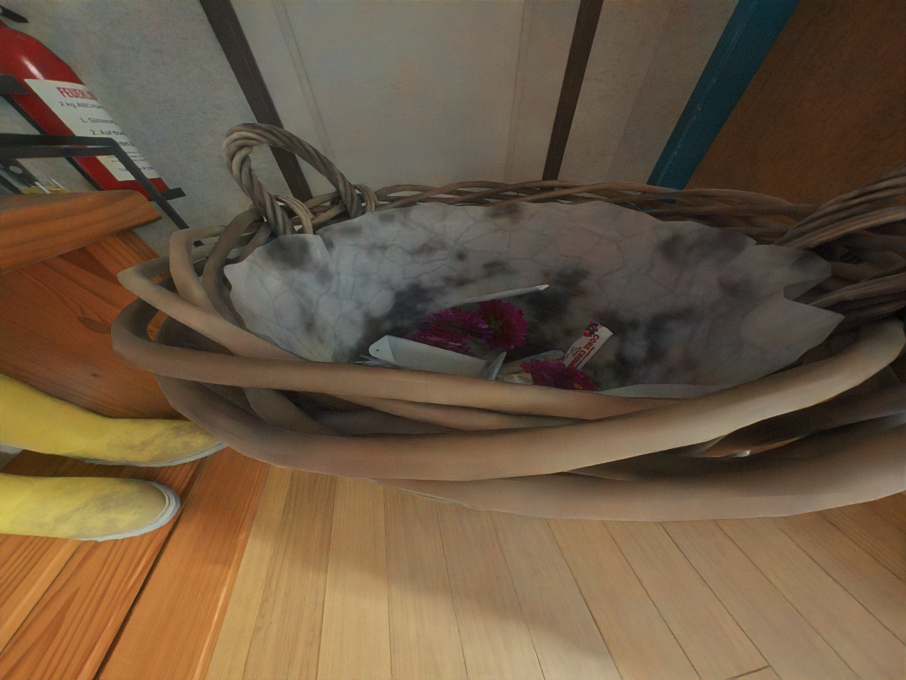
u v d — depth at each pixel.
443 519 0.358
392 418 0.097
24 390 0.258
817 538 0.329
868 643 0.260
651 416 0.055
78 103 0.472
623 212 0.352
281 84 0.717
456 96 0.800
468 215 0.436
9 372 0.296
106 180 0.545
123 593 0.242
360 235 0.370
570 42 0.754
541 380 0.397
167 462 0.331
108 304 0.255
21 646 0.217
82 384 0.330
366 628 0.278
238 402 0.109
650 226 0.334
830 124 0.595
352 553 0.330
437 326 0.576
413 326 0.569
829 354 0.135
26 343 0.272
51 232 0.157
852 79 0.556
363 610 0.289
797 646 0.260
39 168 0.486
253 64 0.679
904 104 0.509
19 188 0.274
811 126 0.621
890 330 0.112
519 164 0.978
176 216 0.451
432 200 0.437
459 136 0.879
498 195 0.438
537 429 0.059
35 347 0.277
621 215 0.355
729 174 0.784
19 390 0.255
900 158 0.525
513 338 0.507
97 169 0.529
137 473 0.333
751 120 0.715
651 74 0.830
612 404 0.074
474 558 0.323
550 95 0.838
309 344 0.310
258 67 0.695
